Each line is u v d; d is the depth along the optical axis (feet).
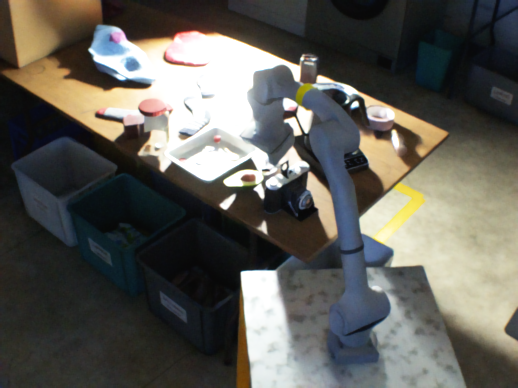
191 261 7.909
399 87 12.209
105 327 7.344
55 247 8.339
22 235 8.481
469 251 8.648
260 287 4.655
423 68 12.023
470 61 11.387
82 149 8.672
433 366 4.139
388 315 4.489
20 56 7.006
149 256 7.214
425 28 12.792
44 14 7.004
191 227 7.608
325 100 3.766
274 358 4.159
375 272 4.823
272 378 4.032
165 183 8.452
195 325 6.876
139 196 8.205
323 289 4.666
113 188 8.173
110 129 6.133
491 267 8.411
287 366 4.112
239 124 6.180
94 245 7.661
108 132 6.091
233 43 7.725
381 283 4.734
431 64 11.851
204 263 7.897
